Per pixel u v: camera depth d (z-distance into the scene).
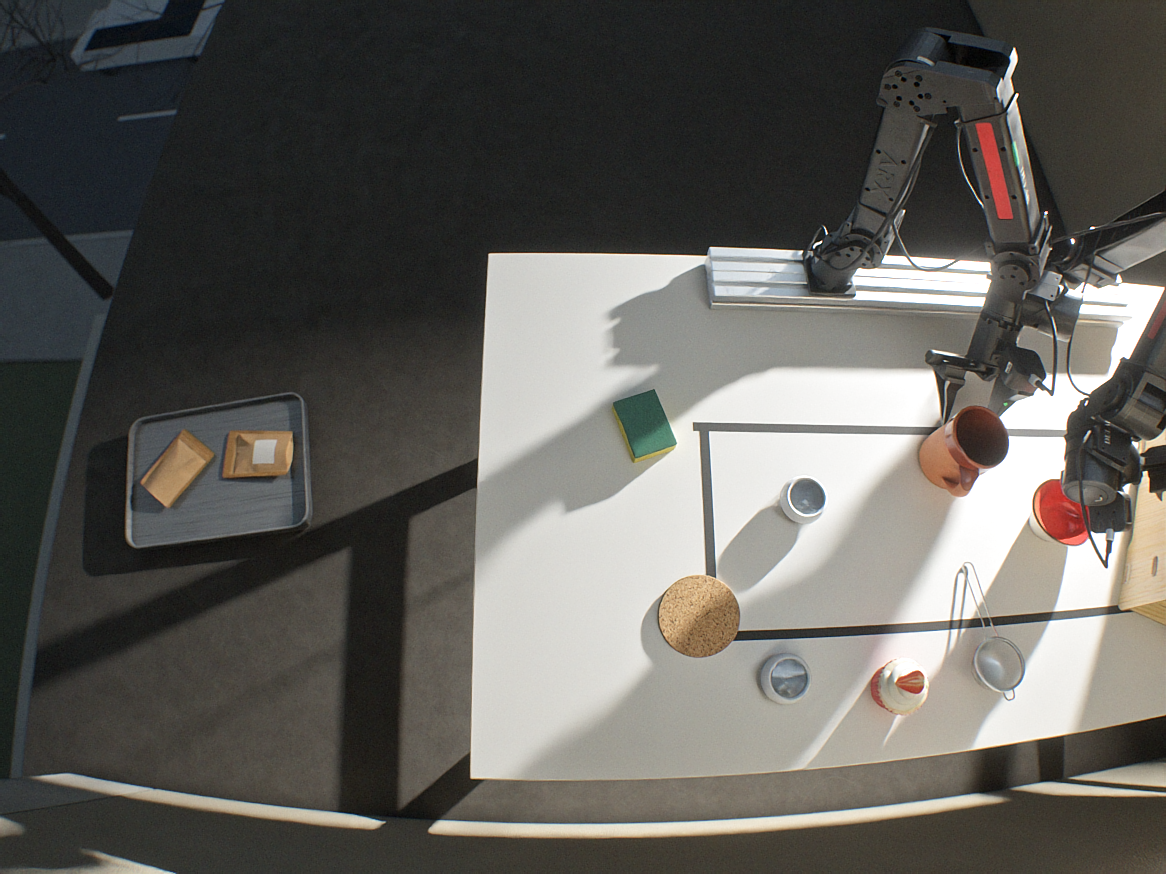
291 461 1.654
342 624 1.574
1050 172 2.057
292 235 1.958
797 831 1.241
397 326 1.851
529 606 0.849
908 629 0.838
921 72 0.597
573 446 0.923
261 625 1.568
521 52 2.234
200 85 2.200
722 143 2.095
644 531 0.884
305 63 2.225
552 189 2.017
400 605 1.593
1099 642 0.825
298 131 2.107
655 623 0.843
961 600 0.850
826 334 0.987
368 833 1.223
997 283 0.745
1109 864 0.725
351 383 1.791
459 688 1.528
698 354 0.972
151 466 1.649
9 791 1.086
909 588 0.857
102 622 1.554
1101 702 0.795
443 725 1.498
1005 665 0.818
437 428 1.750
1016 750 1.463
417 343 1.833
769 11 2.348
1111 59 1.686
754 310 0.999
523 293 1.004
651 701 0.809
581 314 0.993
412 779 1.453
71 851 0.806
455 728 1.496
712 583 0.854
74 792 1.206
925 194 2.048
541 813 1.432
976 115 0.611
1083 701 0.797
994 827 1.062
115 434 1.733
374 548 1.640
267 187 2.024
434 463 1.717
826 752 0.785
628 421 0.911
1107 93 1.729
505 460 0.915
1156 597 0.767
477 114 2.126
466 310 1.869
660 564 0.869
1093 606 0.843
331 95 2.164
